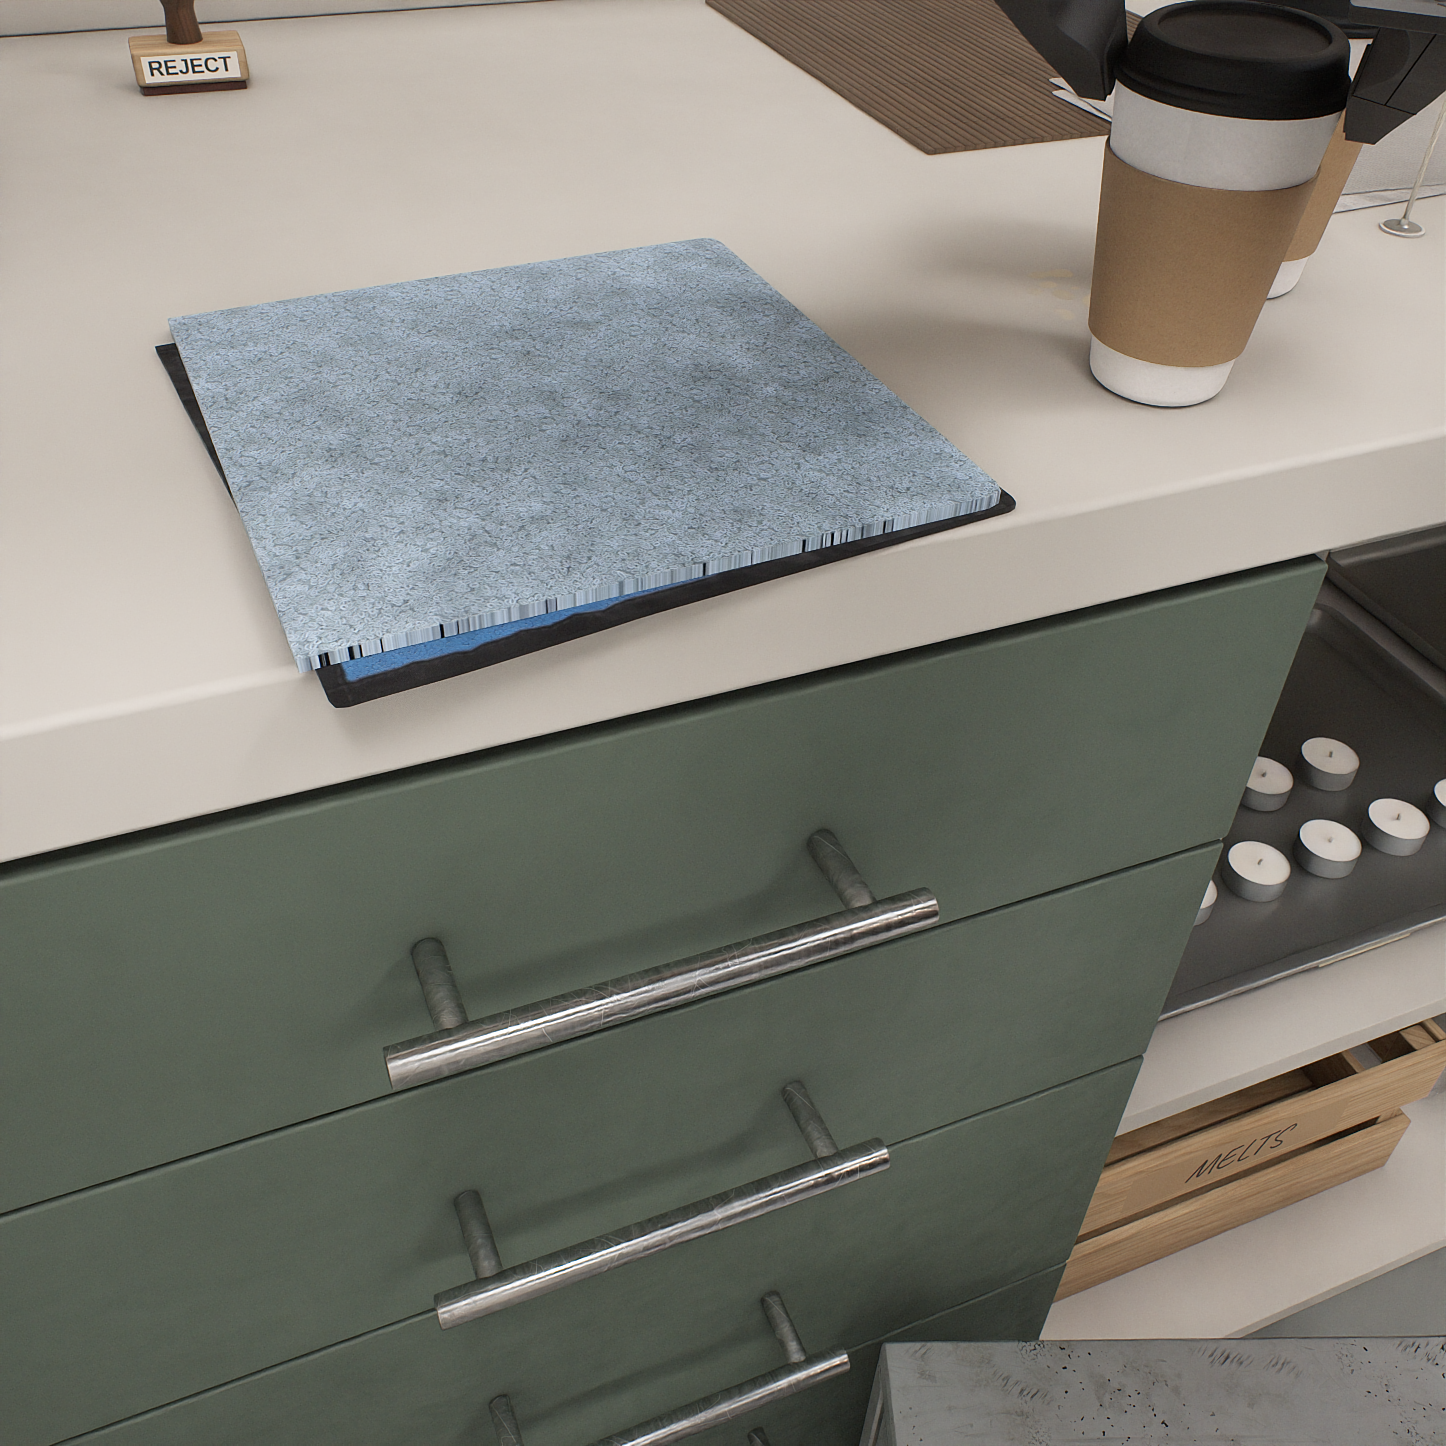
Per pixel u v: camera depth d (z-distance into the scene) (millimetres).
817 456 407
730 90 688
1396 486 455
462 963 424
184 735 334
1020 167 618
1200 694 485
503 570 358
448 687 356
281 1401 539
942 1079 584
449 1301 466
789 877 460
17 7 707
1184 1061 781
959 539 393
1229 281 415
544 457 402
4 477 395
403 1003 425
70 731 321
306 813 365
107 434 416
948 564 398
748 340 464
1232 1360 651
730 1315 644
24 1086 385
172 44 647
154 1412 511
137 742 330
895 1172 619
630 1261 486
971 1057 582
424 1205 495
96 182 567
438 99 662
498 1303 470
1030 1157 664
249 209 551
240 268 509
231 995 394
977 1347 651
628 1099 503
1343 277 537
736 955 408
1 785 323
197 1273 468
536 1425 636
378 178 582
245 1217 459
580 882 422
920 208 577
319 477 389
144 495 391
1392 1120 1096
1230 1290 1053
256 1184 451
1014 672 440
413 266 515
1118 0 403
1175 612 452
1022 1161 663
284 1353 519
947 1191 652
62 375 442
